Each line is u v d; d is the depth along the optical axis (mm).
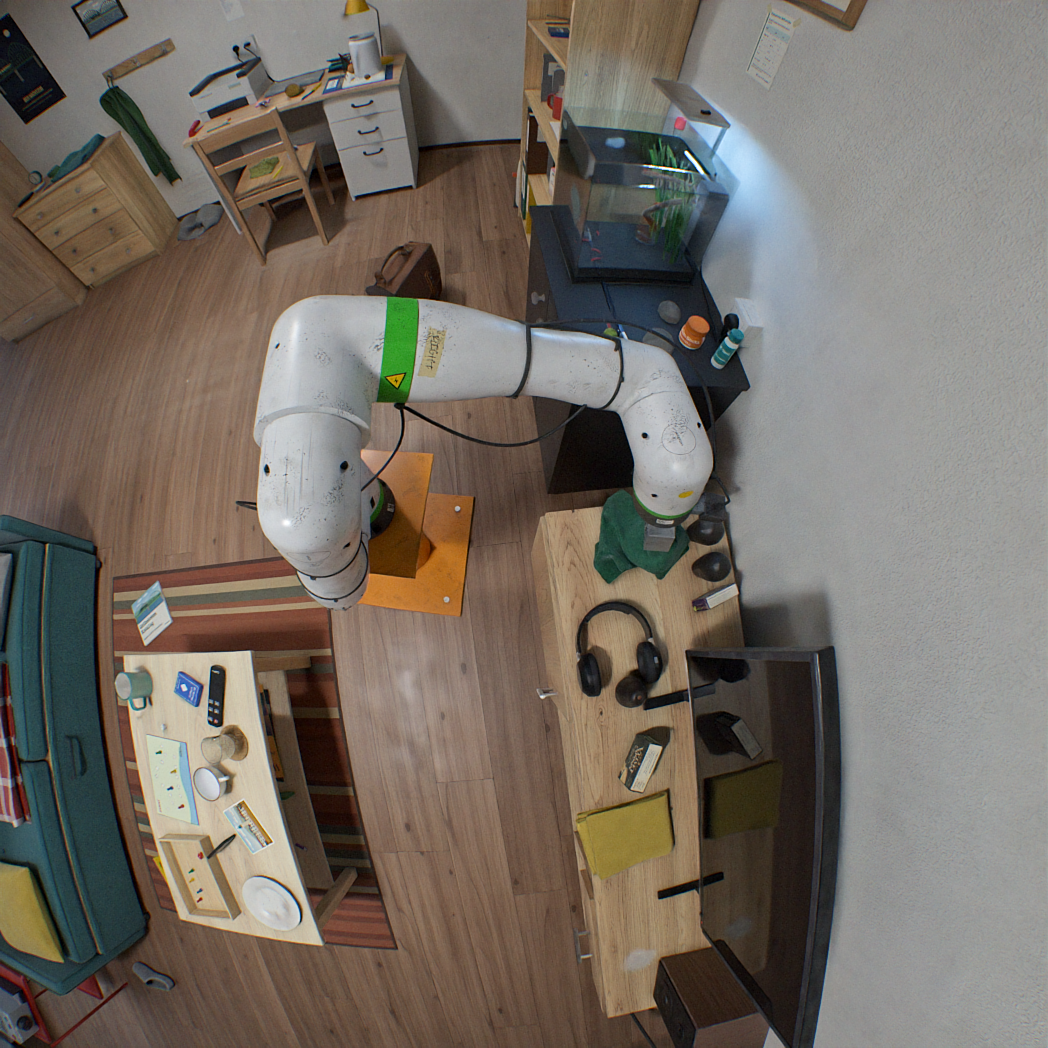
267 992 939
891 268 379
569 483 1375
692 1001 517
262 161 1375
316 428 345
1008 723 267
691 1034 438
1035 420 233
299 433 338
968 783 307
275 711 1144
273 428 341
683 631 902
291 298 1707
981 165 188
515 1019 993
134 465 1481
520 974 1064
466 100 1730
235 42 958
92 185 1130
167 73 955
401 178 1821
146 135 1213
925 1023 206
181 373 1601
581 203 682
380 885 1148
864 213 383
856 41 231
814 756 401
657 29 518
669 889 741
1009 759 254
